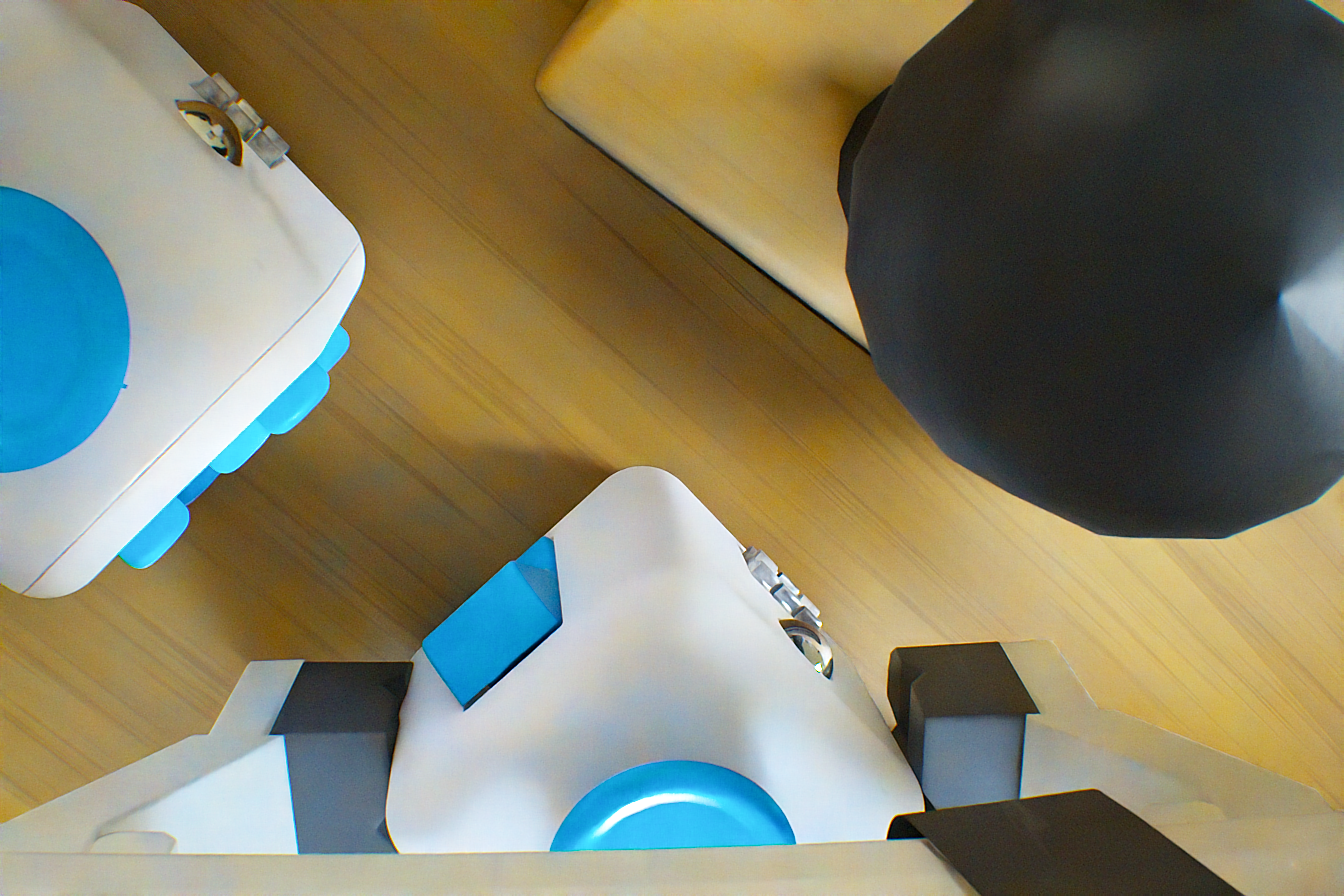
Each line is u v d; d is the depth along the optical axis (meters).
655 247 0.131
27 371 0.090
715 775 0.103
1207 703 0.151
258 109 0.124
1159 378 0.065
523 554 0.129
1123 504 0.069
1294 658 0.151
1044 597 0.145
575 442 0.135
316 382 0.105
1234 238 0.063
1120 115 0.063
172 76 0.106
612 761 0.108
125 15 0.108
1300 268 0.063
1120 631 0.147
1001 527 0.142
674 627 0.106
